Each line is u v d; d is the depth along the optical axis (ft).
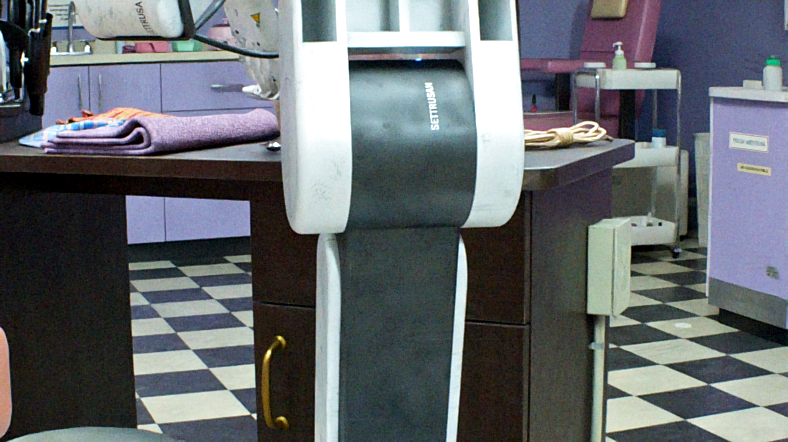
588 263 5.537
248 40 5.033
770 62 11.648
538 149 5.376
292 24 3.440
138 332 12.766
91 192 6.377
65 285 6.667
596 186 5.629
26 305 6.371
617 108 18.047
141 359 11.643
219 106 16.856
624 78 15.893
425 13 3.695
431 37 3.539
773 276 11.702
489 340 4.843
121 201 7.104
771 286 11.749
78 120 6.586
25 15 7.037
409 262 3.703
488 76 3.492
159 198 16.744
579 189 5.363
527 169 4.577
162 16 3.499
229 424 9.601
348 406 3.856
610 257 5.488
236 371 11.201
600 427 5.745
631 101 17.697
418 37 3.533
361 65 3.558
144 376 11.030
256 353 5.312
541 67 17.162
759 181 11.837
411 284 3.732
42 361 6.509
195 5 3.668
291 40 3.475
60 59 15.956
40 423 6.507
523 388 4.810
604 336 5.925
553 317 5.098
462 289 3.797
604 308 5.532
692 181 19.607
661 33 20.134
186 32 3.592
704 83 19.081
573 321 5.388
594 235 5.506
